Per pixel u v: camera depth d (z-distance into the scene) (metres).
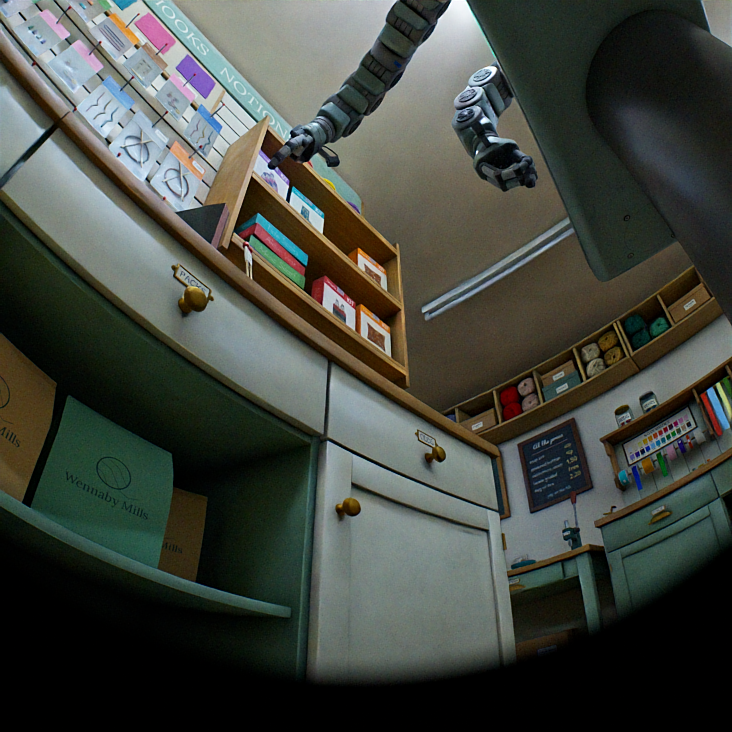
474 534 0.720
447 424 0.901
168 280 0.624
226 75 1.996
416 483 0.716
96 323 0.541
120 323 0.537
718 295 0.285
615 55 0.480
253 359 0.653
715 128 0.316
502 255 2.586
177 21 1.916
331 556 0.476
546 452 2.481
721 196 0.287
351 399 0.758
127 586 0.377
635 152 0.422
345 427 0.697
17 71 0.581
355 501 0.555
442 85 2.193
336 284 1.510
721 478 1.228
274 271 1.168
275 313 0.743
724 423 1.699
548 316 2.802
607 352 2.565
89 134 0.641
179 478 0.737
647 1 0.492
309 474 0.593
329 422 0.679
